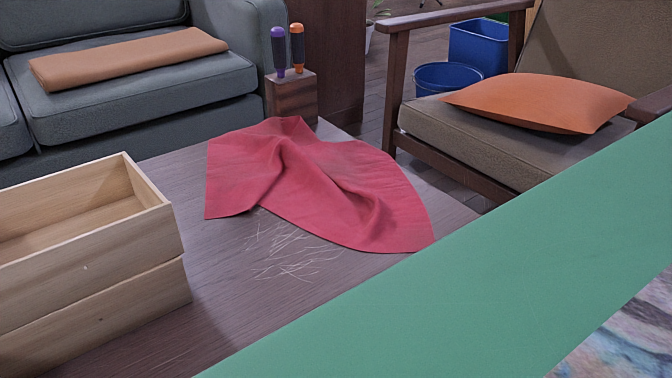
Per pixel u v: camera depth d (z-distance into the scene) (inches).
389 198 31.58
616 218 9.01
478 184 45.14
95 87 50.59
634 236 8.57
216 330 22.77
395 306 7.27
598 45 52.35
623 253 8.20
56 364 21.12
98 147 51.72
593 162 10.71
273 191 32.37
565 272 7.83
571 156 40.18
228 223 29.64
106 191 25.97
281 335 6.84
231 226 29.39
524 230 8.74
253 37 57.71
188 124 56.91
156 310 23.16
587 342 6.65
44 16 59.56
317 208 30.69
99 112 48.96
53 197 24.33
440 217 29.89
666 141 11.48
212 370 6.38
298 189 32.55
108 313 21.54
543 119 39.54
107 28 64.50
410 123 49.26
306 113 39.80
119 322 22.15
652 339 6.68
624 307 7.17
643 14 48.87
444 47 113.30
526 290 7.51
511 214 9.15
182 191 32.65
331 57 70.99
